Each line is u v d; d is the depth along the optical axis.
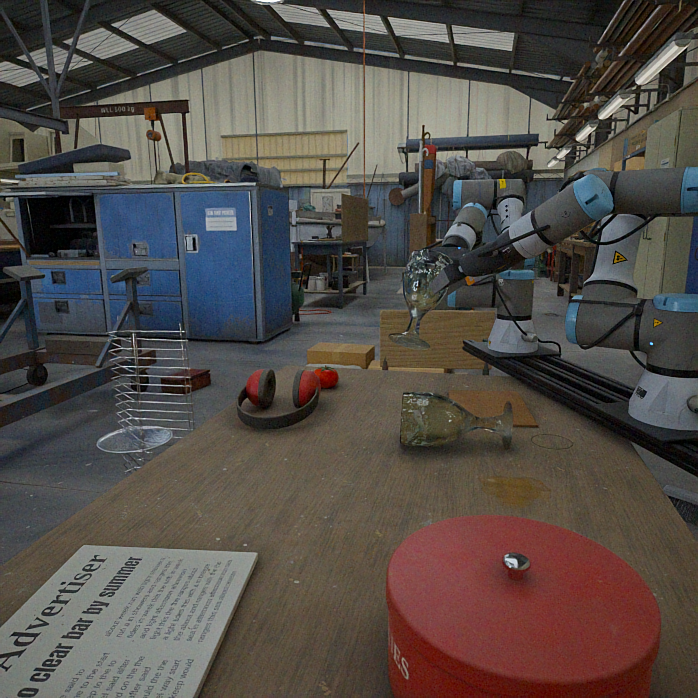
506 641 0.366
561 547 0.472
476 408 1.095
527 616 0.389
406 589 0.420
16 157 11.646
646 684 0.373
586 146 10.921
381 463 0.856
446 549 0.470
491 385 1.270
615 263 0.971
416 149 14.024
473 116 14.397
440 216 14.859
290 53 14.829
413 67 14.282
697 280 3.788
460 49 13.155
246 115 15.701
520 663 0.348
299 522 0.686
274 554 0.619
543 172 14.117
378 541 0.644
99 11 11.730
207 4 12.618
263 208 5.168
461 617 0.389
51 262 5.632
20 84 15.276
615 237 0.983
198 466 0.849
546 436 0.961
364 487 0.777
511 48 12.405
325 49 14.669
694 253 3.738
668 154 4.294
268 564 0.601
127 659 0.459
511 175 13.596
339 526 0.676
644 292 4.772
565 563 0.449
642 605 0.401
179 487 0.781
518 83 13.820
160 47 14.686
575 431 0.983
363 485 0.783
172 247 5.285
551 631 0.375
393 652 0.422
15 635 0.487
